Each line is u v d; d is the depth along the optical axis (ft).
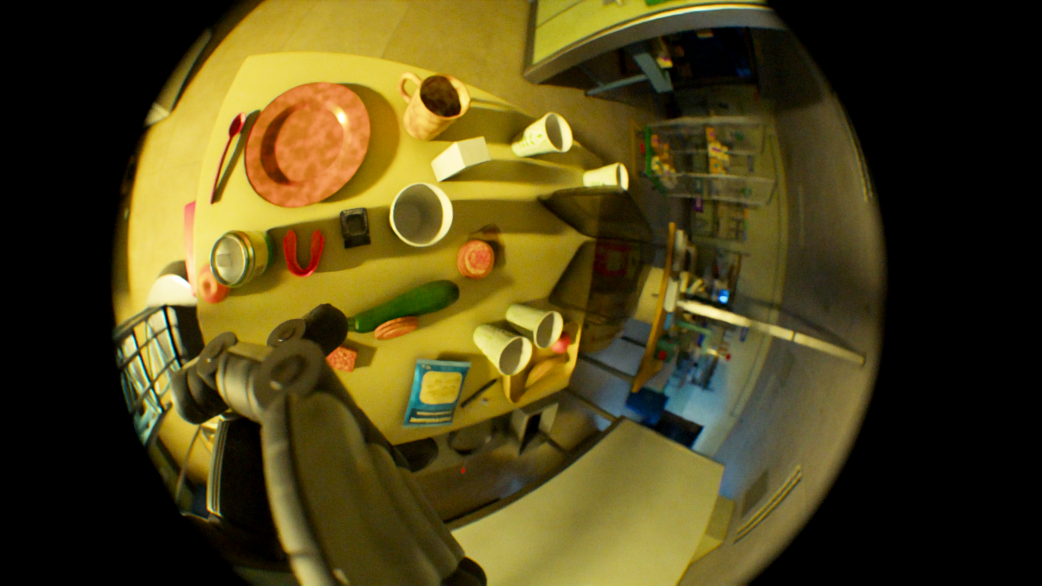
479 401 1.711
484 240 1.451
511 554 1.151
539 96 4.211
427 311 1.170
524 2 3.131
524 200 1.570
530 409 4.125
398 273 1.182
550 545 1.242
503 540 1.319
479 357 1.619
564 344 1.916
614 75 5.849
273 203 0.680
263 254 0.605
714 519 3.001
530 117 1.444
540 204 1.663
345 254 0.996
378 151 0.967
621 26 1.748
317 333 0.299
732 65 6.523
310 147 0.744
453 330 1.453
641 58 2.550
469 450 3.958
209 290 0.470
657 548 0.878
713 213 13.045
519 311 1.579
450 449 3.630
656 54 2.420
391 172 1.038
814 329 3.083
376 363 1.189
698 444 12.493
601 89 4.582
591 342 5.225
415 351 1.324
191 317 0.952
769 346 8.917
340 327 0.339
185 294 0.877
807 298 4.205
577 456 2.544
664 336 4.314
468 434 3.841
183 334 0.842
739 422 9.276
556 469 2.326
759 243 9.908
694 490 1.473
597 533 1.310
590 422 9.581
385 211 1.071
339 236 0.960
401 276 1.195
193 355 0.944
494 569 0.971
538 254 1.749
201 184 0.388
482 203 1.388
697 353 12.916
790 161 4.996
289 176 0.721
